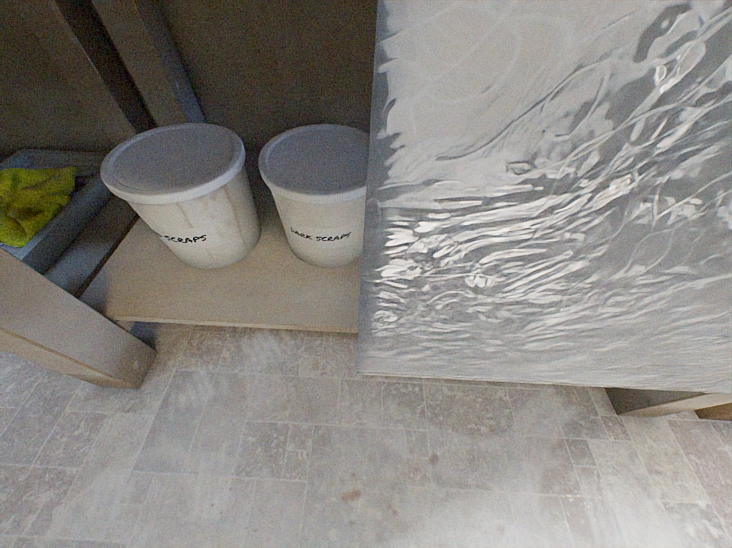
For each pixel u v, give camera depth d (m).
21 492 0.468
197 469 0.493
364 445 0.522
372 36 0.603
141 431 0.525
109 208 0.741
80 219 0.680
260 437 0.525
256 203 0.679
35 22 0.537
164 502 0.466
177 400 0.559
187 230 0.462
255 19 0.589
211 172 0.432
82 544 0.433
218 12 0.583
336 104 0.716
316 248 0.517
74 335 0.432
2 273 0.341
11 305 0.351
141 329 0.646
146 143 0.476
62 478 0.481
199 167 0.439
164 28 0.586
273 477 0.490
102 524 0.448
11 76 0.697
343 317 0.503
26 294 0.367
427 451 0.519
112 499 0.466
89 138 0.820
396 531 0.452
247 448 0.514
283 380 0.587
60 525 0.445
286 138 0.498
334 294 0.531
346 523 0.456
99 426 0.528
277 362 0.610
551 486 0.493
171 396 0.563
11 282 0.350
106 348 0.489
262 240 0.608
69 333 0.424
